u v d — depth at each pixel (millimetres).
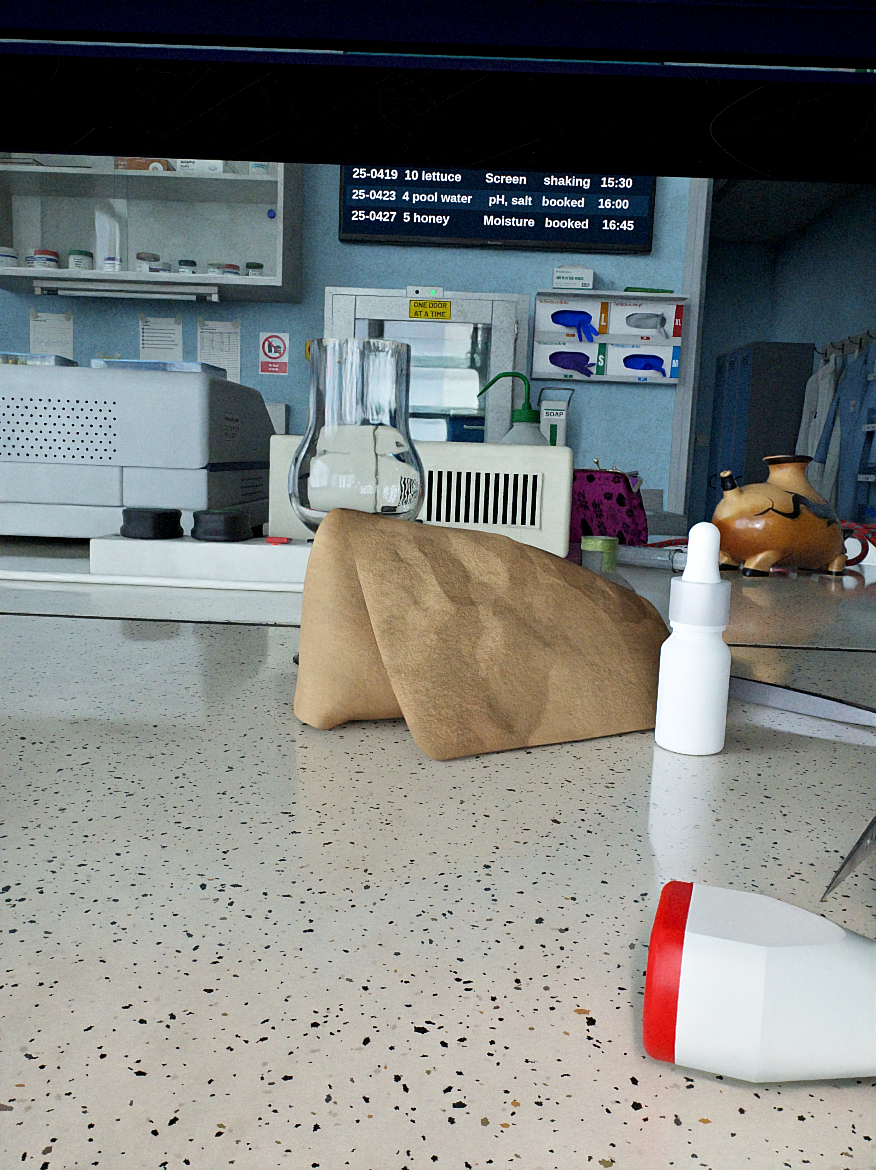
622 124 614
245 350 3238
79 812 265
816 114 589
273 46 628
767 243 6701
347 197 3101
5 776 291
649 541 1282
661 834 266
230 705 381
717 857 252
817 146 634
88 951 193
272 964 191
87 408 899
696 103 582
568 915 216
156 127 647
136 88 593
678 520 2899
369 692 353
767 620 651
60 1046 162
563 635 365
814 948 151
